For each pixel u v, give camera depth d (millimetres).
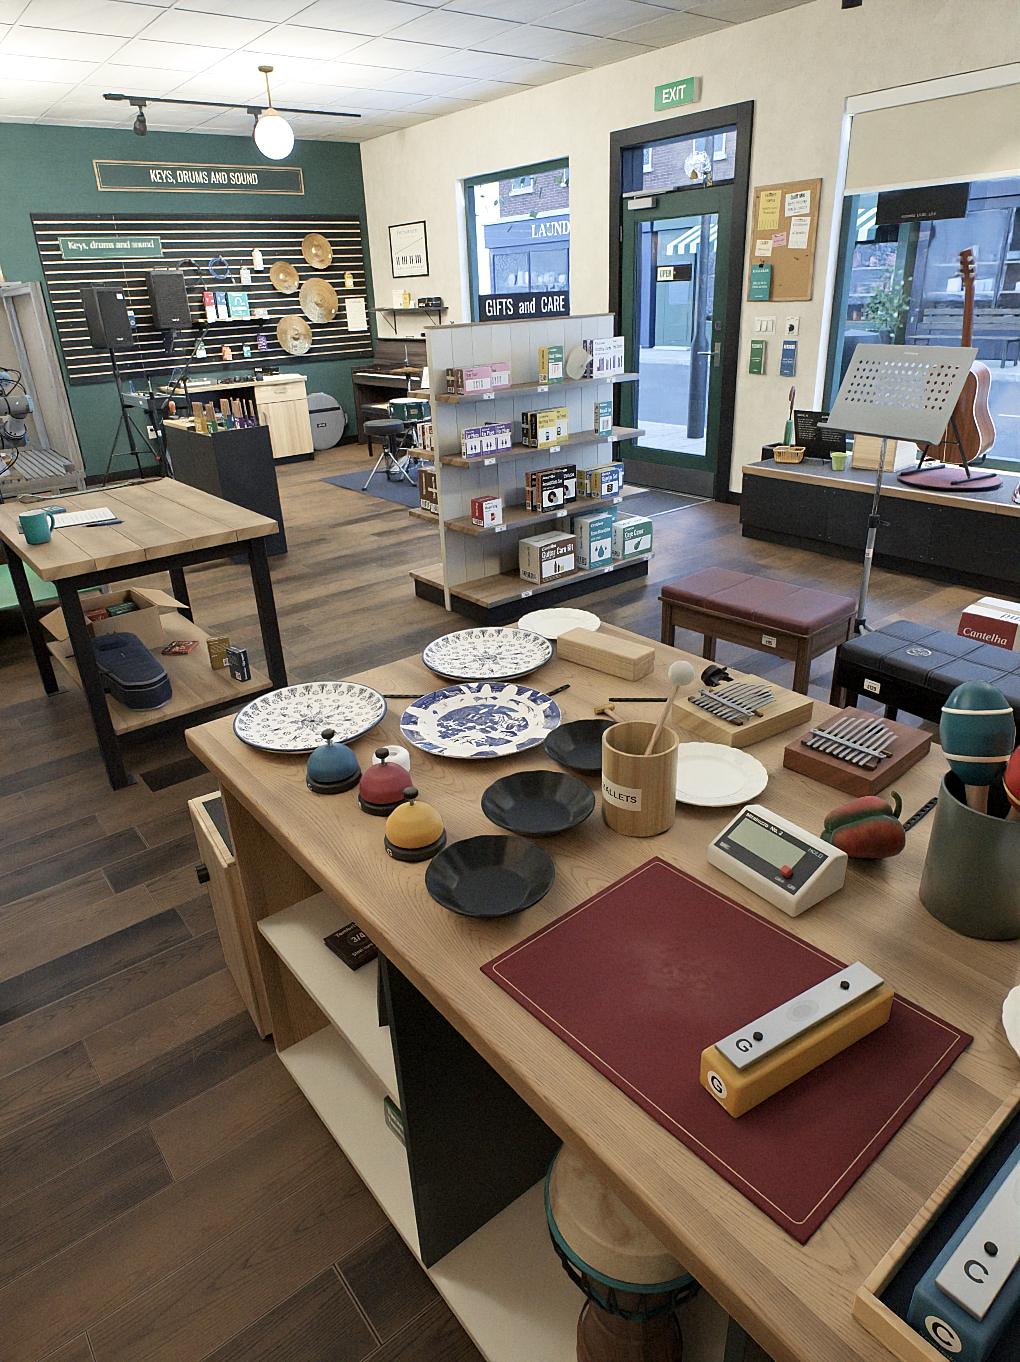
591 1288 1072
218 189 7754
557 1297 1263
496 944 917
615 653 1512
